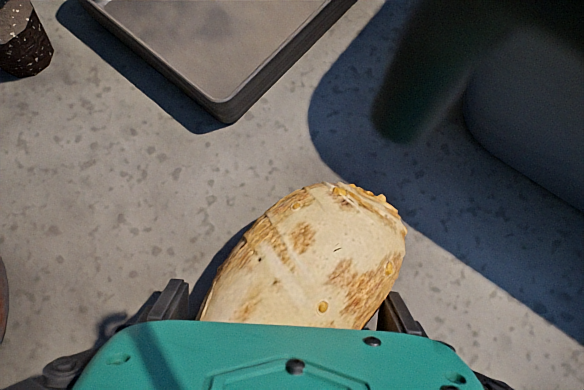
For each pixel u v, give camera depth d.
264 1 0.290
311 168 0.262
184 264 0.247
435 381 0.122
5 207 0.257
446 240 0.250
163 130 0.270
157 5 0.290
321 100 0.274
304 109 0.272
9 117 0.273
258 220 0.209
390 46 0.284
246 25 0.286
